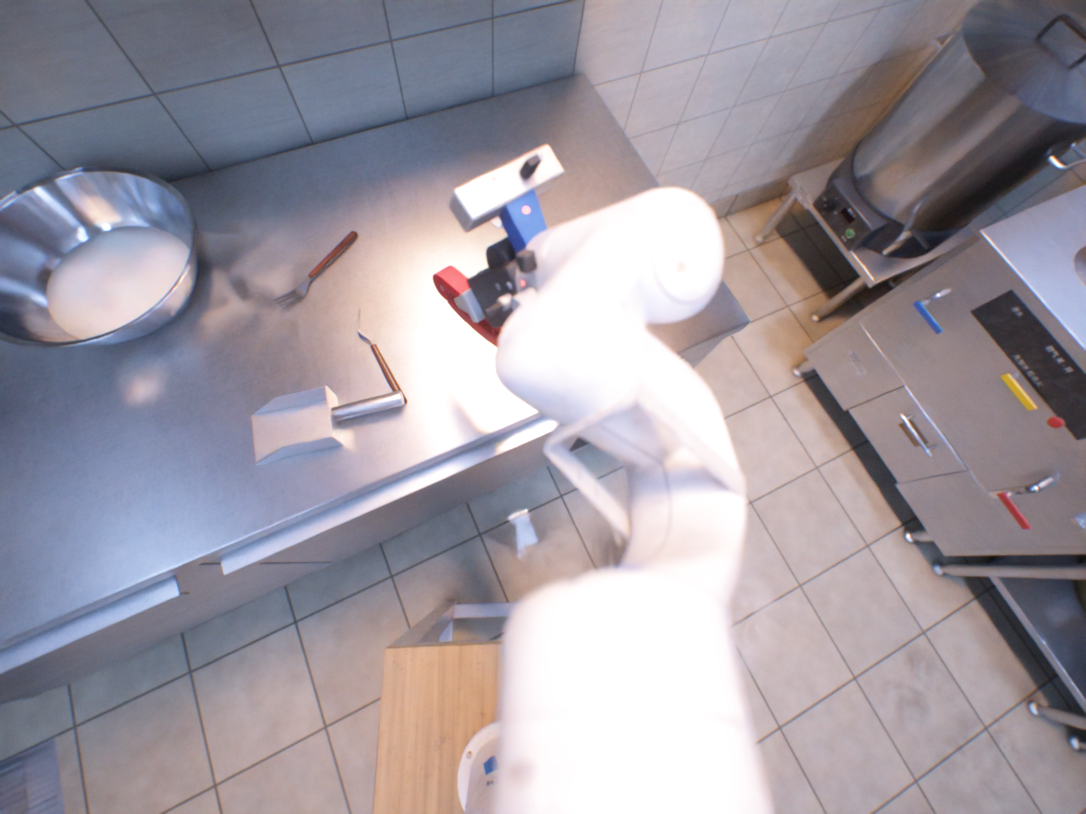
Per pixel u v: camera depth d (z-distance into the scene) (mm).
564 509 1575
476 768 573
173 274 783
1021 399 1102
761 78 1369
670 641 142
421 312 833
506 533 1534
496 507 1559
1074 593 1414
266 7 723
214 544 681
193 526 687
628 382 241
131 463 710
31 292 740
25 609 636
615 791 118
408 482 795
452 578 1476
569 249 292
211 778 1262
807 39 1308
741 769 129
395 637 1408
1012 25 1185
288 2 730
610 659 138
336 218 885
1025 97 1125
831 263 2012
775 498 1645
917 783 1389
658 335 856
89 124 757
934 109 1281
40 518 675
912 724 1441
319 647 1384
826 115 1702
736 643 1478
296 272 840
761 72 1346
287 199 891
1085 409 1021
